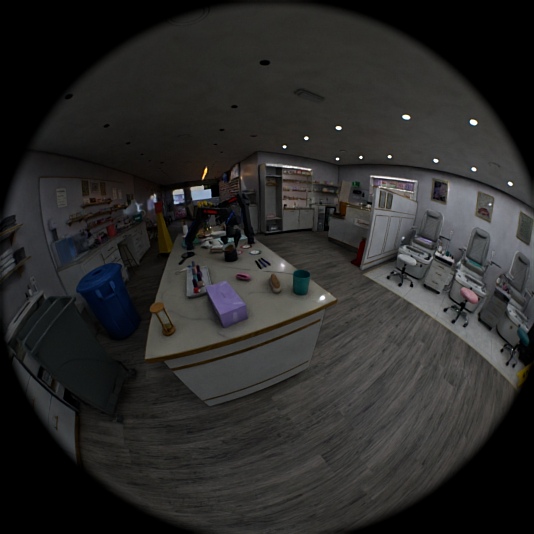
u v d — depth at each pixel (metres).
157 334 0.486
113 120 0.637
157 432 0.523
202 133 1.992
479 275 1.268
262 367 0.752
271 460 0.492
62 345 0.285
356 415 0.705
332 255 3.195
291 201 4.756
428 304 1.621
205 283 0.811
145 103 0.674
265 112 1.504
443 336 1.084
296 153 3.854
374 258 2.664
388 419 0.601
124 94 0.372
